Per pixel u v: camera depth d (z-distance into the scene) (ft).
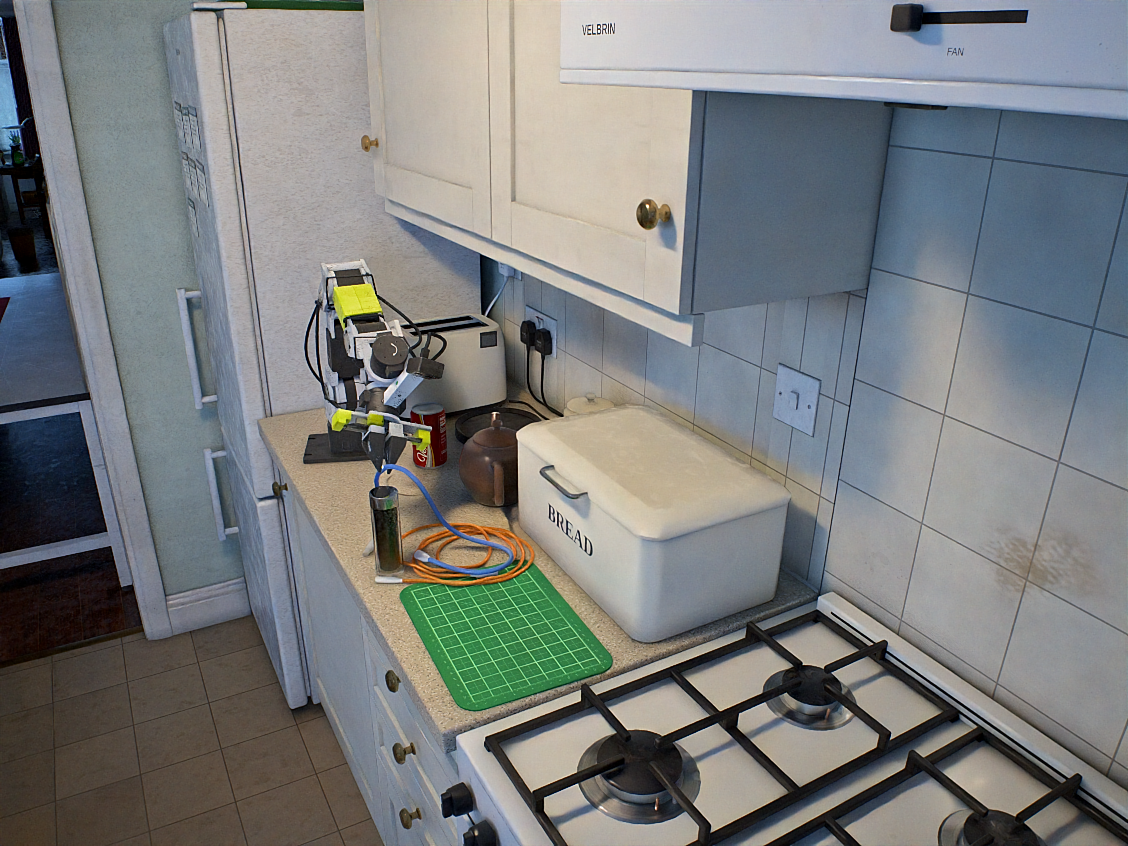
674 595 3.763
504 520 4.838
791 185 3.178
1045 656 3.146
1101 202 2.661
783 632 3.954
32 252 25.200
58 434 13.172
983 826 2.809
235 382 6.335
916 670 3.565
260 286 6.000
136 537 8.019
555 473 4.220
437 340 5.946
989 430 3.192
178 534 8.283
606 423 4.598
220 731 7.332
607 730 3.357
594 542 3.986
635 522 3.652
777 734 3.340
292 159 5.799
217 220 5.711
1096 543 2.891
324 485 5.206
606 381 5.636
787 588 4.233
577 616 3.987
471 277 6.791
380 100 5.565
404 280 6.521
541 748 3.263
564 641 3.812
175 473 8.058
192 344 7.459
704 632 3.898
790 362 4.081
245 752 7.112
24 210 34.025
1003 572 3.248
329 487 5.183
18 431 13.261
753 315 4.250
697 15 1.964
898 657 3.643
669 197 3.046
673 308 3.154
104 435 7.568
